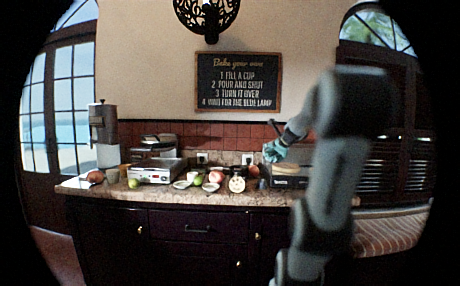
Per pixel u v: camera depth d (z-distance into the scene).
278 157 0.887
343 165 0.262
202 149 1.456
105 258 1.036
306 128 0.515
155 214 0.968
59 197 1.726
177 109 1.422
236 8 0.962
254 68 1.343
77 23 1.401
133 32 1.332
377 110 0.219
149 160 1.291
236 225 0.965
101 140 1.144
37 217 1.794
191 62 1.362
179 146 1.458
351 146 0.254
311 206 0.334
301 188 1.047
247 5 1.281
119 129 1.449
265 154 0.869
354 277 1.116
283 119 1.412
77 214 0.998
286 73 1.356
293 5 1.269
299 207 0.360
